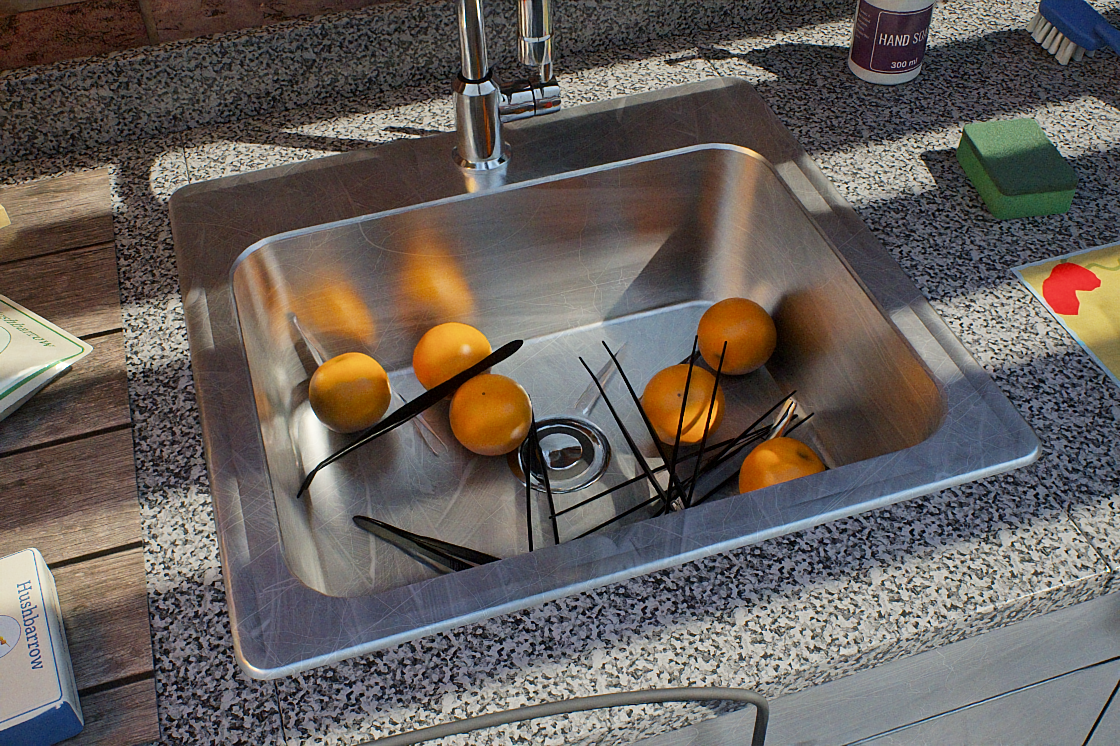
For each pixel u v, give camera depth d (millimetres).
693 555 751
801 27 1208
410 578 954
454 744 668
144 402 863
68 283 954
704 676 694
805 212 996
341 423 1031
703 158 1072
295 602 735
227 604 738
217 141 1095
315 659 705
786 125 1087
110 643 717
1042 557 746
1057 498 779
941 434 816
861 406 962
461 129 1023
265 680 700
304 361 1075
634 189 1071
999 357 870
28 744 658
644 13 1174
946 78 1134
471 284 1082
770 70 1153
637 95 1121
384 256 1035
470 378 1032
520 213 1050
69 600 740
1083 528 761
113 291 946
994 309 906
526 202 1045
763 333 1059
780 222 1040
